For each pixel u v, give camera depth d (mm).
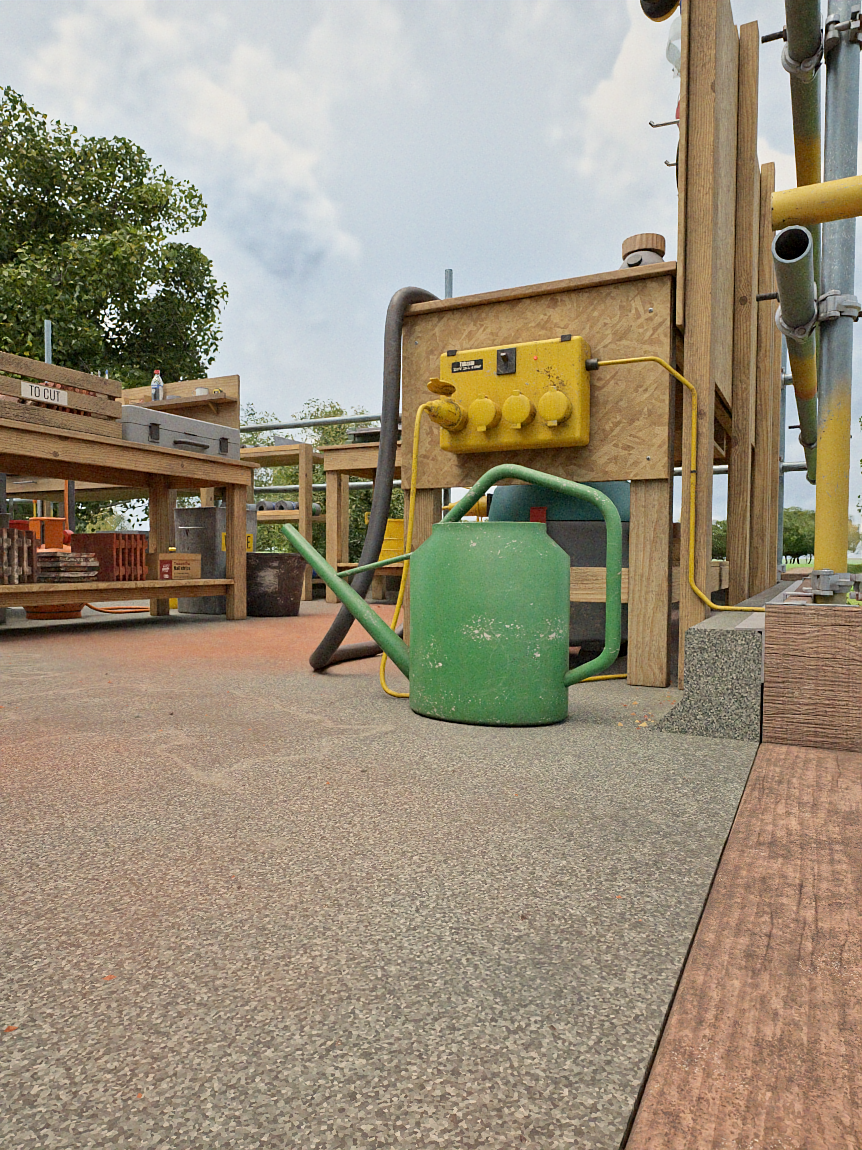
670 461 1448
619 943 487
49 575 2426
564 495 1677
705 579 1411
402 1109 340
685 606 1428
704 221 1395
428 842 657
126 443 2451
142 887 565
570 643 1704
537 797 791
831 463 1229
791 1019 406
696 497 1414
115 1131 326
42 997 424
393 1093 350
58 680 1512
